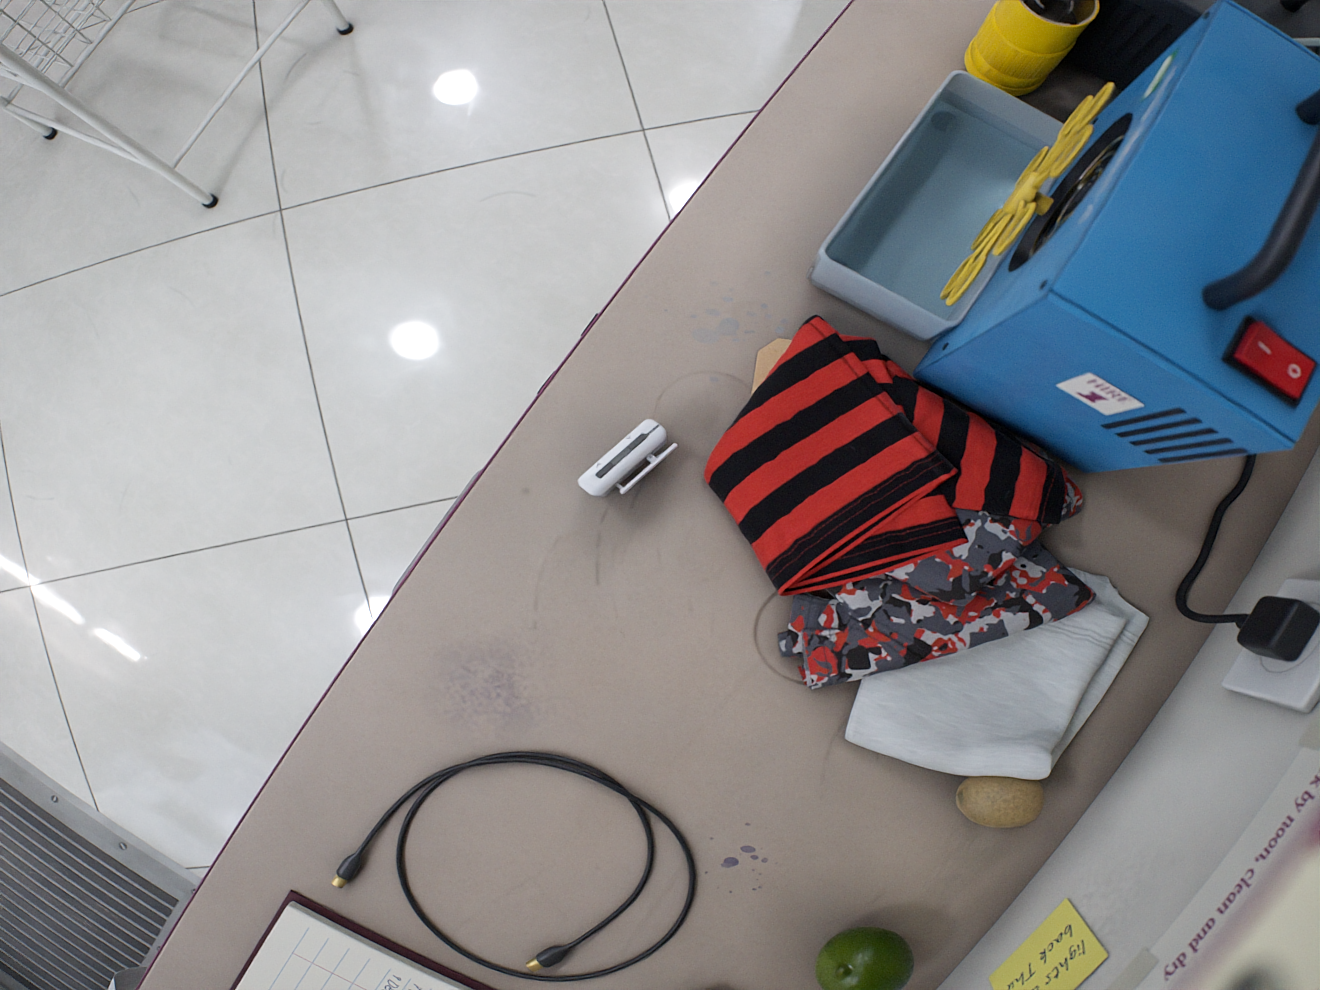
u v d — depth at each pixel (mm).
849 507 542
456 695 562
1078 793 559
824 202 574
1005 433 555
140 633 1459
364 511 1467
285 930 543
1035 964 481
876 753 561
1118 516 566
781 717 562
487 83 1495
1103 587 559
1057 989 445
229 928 556
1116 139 440
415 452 1470
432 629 564
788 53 1497
